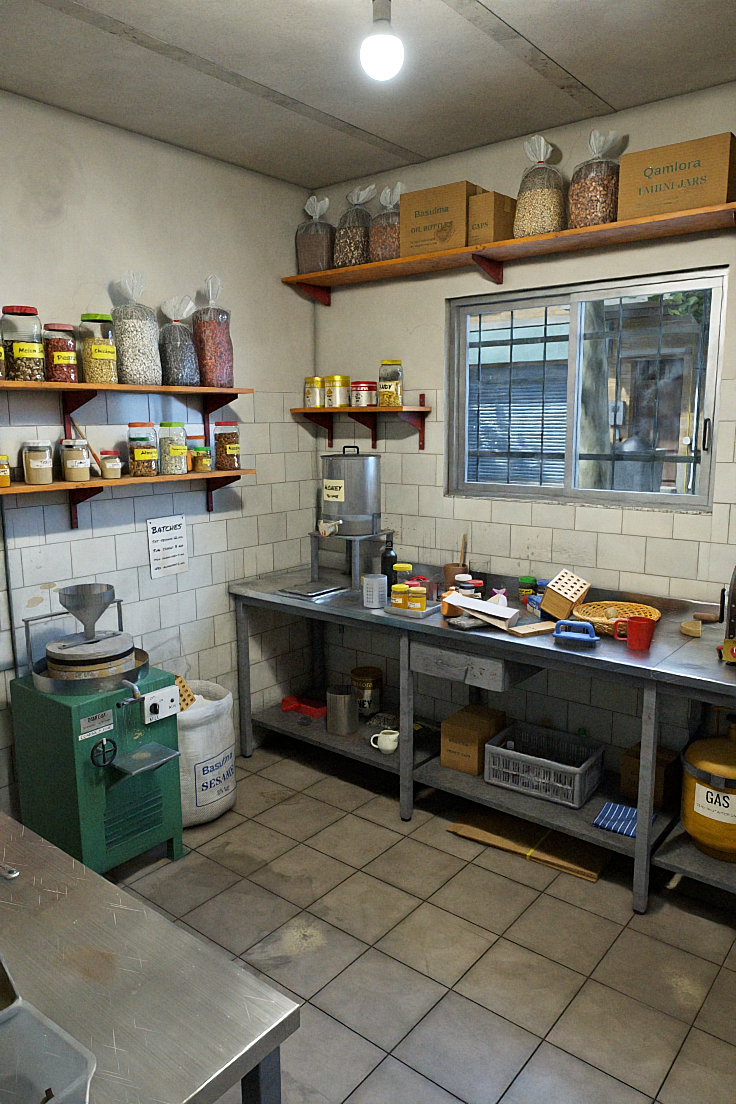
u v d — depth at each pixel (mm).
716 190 2483
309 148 3257
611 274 2981
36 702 2678
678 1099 1903
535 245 2952
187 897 2720
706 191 2502
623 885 2771
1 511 2792
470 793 3042
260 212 3611
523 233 2953
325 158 3385
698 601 2933
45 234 2826
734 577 2469
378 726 3709
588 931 2525
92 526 3095
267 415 3775
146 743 2782
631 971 2342
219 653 3687
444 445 3580
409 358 3626
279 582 3754
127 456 3187
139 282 3149
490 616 2912
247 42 2335
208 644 3628
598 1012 2182
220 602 3660
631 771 2972
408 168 3490
